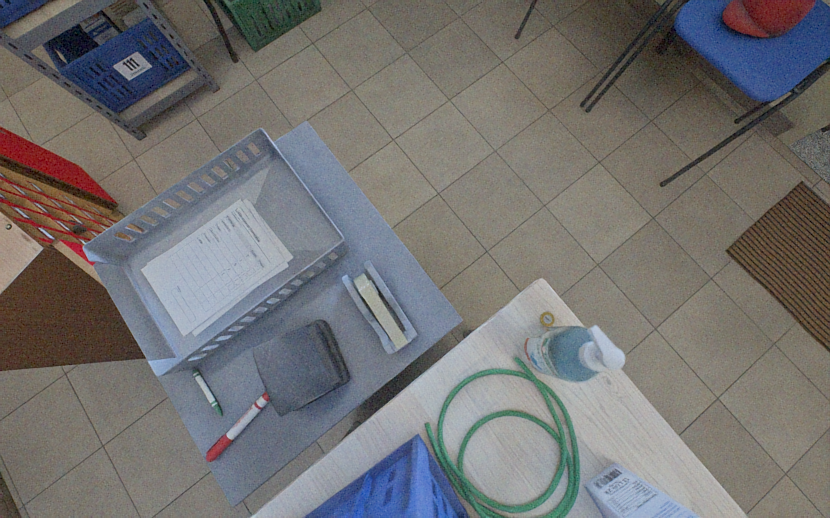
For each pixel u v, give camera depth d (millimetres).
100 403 1217
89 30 1236
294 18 1516
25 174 1045
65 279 775
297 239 557
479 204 1356
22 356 793
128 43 1190
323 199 575
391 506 335
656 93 1450
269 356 456
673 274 1290
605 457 471
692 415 1188
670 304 1268
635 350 1235
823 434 1173
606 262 1303
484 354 501
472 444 476
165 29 1174
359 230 563
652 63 1480
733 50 973
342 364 505
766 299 1267
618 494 411
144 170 1402
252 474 490
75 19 1012
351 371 517
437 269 1304
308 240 556
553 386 491
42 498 1157
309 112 1449
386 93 1464
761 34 959
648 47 1497
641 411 483
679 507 349
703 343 1237
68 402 1219
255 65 1500
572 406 485
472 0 1559
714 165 1380
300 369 462
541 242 1321
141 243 558
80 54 1329
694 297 1272
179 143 1426
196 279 543
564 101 1447
